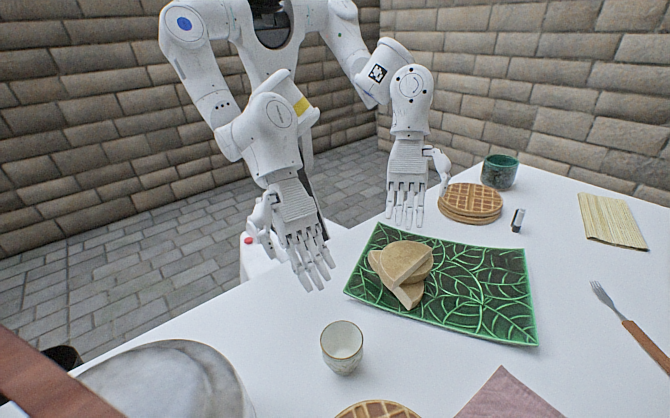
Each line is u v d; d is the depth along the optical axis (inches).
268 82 17.98
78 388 8.42
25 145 69.35
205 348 15.41
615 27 57.59
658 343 20.10
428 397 17.93
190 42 25.93
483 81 80.75
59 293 64.73
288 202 17.73
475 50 79.33
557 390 17.94
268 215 15.92
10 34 61.27
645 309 22.34
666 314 21.91
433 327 21.87
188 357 13.84
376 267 23.61
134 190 87.22
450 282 24.92
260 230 15.80
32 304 62.47
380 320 22.57
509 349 20.21
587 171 70.08
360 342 18.86
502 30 72.85
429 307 22.91
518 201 35.41
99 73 72.11
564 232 30.25
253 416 14.47
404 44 95.60
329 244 30.32
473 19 76.88
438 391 18.19
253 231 51.15
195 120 89.62
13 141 67.87
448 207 32.84
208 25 27.55
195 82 27.48
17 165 69.87
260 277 26.88
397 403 16.35
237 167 104.09
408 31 92.93
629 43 56.94
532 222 31.88
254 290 25.63
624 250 27.69
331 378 19.13
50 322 58.40
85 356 52.02
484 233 30.69
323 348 18.02
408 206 22.95
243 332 22.23
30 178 72.19
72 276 69.11
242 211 89.37
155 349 14.14
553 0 63.35
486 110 83.07
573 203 34.54
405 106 20.97
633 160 62.96
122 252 75.50
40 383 8.56
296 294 25.05
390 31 98.08
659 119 57.63
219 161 99.35
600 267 26.06
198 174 96.96
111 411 8.00
